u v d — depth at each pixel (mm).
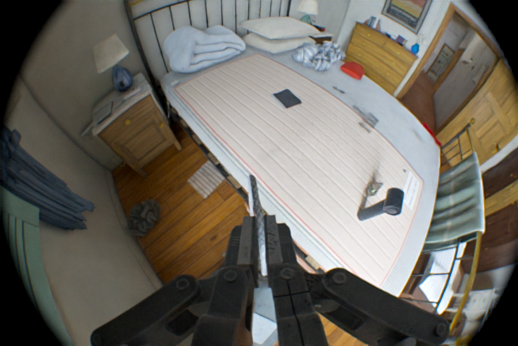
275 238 73
